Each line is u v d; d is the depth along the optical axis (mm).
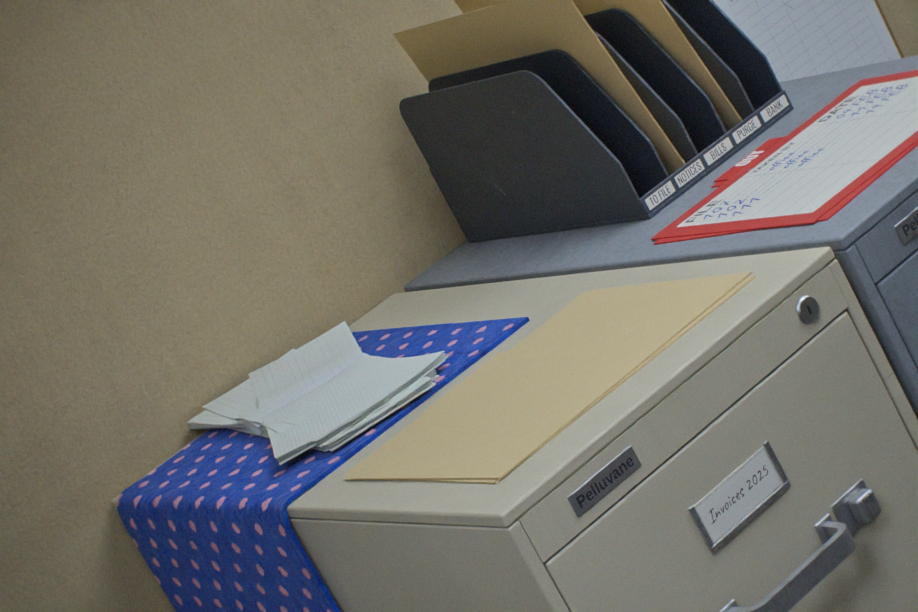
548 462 1819
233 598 2208
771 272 1965
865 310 1985
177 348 2382
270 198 2446
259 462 2178
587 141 2290
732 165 2314
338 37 2499
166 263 2380
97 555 2325
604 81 2310
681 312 1976
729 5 2771
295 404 2229
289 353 2414
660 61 2355
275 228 2448
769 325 1914
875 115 2217
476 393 2051
